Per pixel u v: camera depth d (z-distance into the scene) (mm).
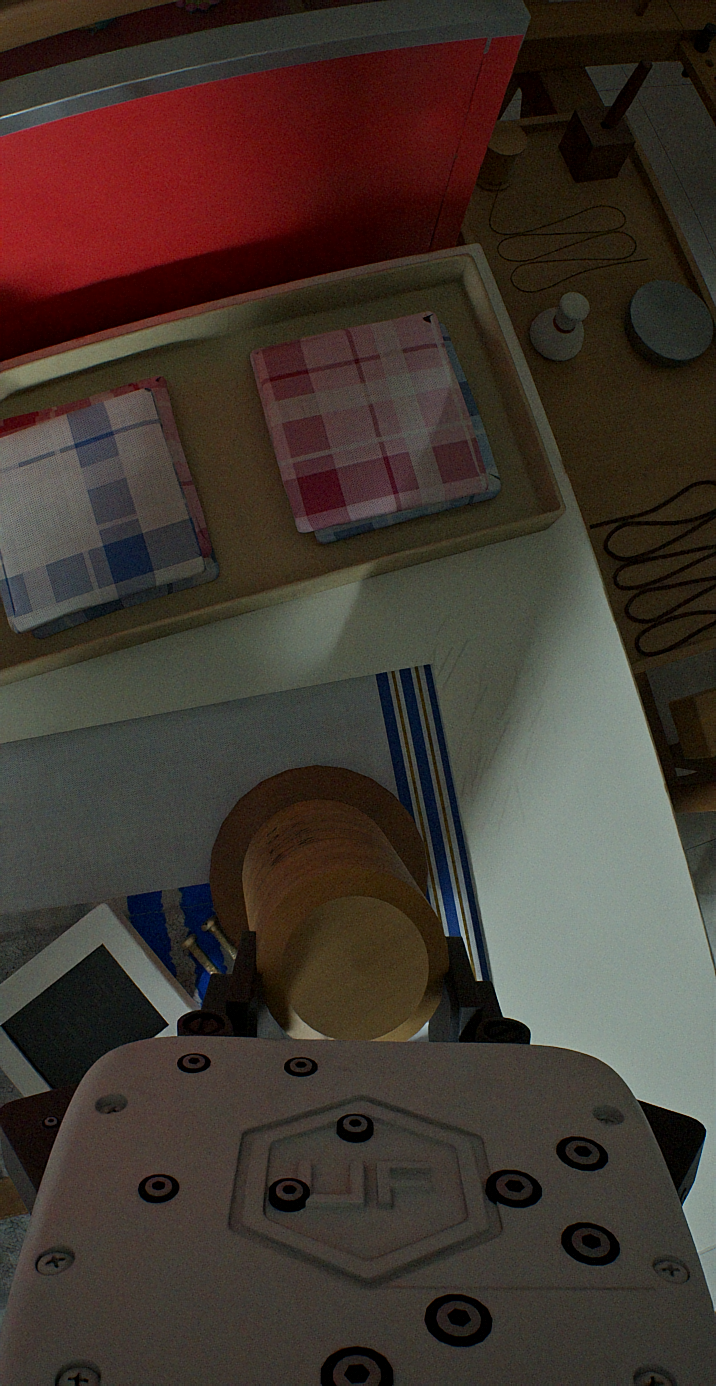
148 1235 108
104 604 428
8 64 565
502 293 661
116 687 435
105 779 430
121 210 387
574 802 446
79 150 336
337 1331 93
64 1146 127
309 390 429
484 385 458
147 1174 121
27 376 424
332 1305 97
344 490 426
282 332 453
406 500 429
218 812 433
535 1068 151
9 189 345
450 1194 119
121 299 464
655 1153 130
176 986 383
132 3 301
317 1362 88
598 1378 87
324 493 425
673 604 648
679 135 1318
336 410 429
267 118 352
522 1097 142
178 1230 109
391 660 445
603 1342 92
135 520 418
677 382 665
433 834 439
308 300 438
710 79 677
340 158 395
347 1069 149
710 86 676
